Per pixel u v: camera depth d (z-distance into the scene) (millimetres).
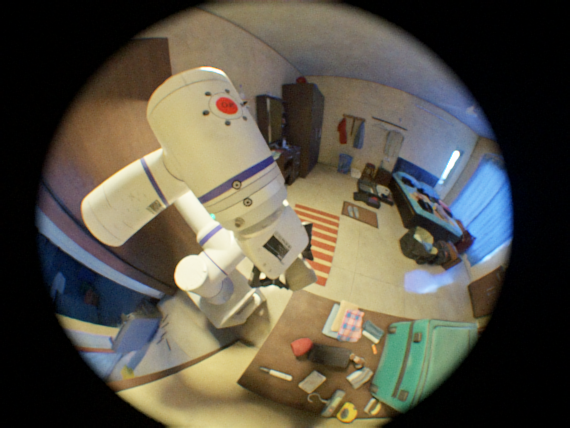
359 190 2272
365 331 304
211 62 436
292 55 859
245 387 180
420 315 575
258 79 966
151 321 562
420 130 1199
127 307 697
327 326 356
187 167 81
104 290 698
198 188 94
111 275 422
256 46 538
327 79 1554
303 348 278
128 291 855
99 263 333
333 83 1579
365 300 925
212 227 481
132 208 100
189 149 71
